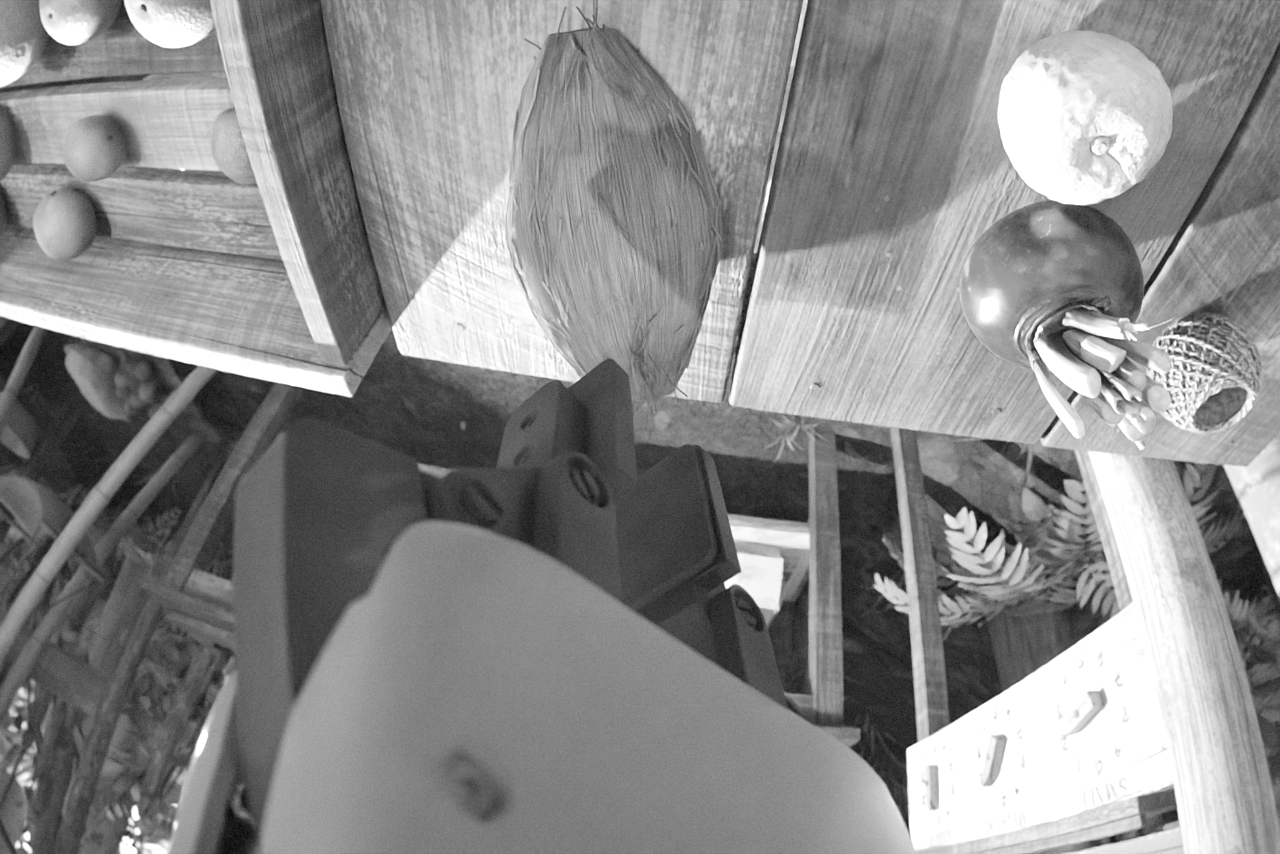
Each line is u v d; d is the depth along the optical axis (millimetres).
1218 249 293
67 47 262
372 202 314
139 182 336
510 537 82
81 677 1296
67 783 1652
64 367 1879
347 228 314
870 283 361
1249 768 336
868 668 2452
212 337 335
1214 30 218
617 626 67
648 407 1702
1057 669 661
